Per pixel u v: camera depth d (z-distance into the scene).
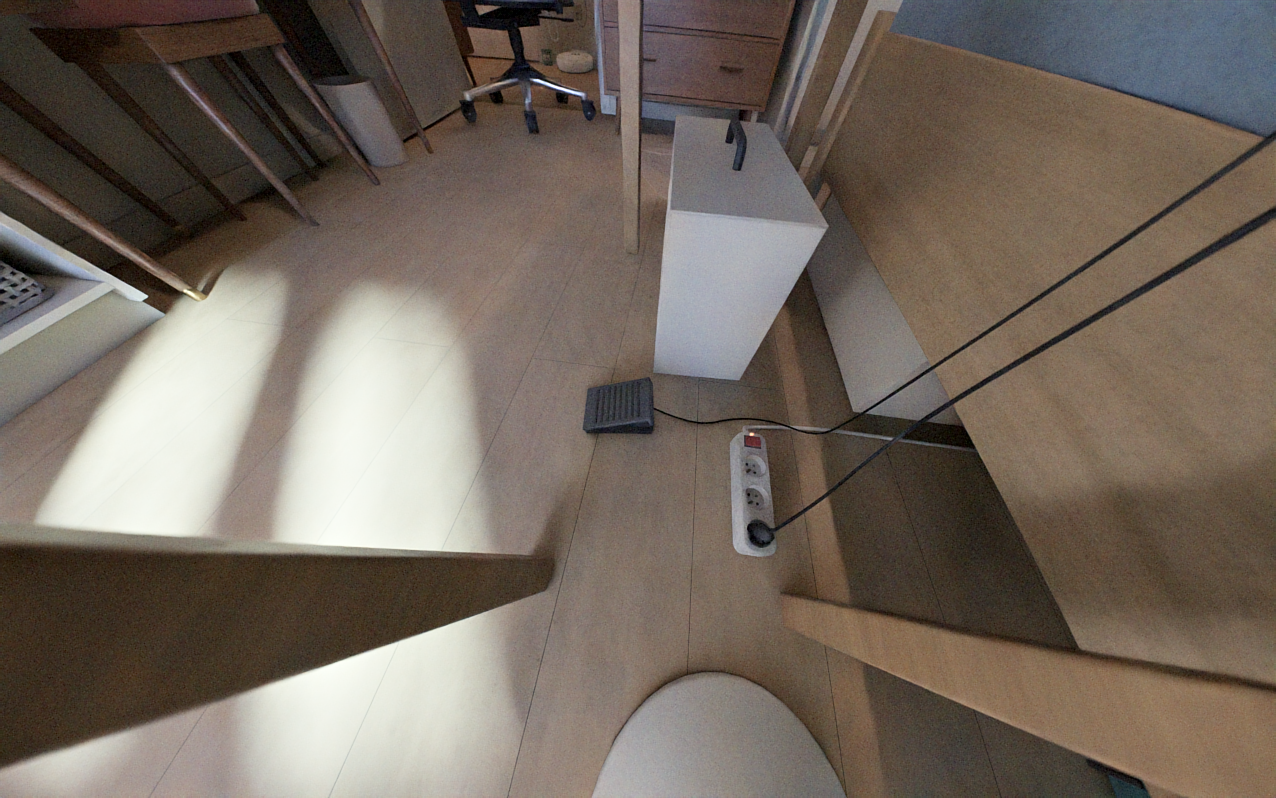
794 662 0.343
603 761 0.291
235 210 0.805
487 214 0.909
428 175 1.054
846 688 0.331
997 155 0.263
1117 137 0.185
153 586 0.061
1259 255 0.130
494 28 1.149
